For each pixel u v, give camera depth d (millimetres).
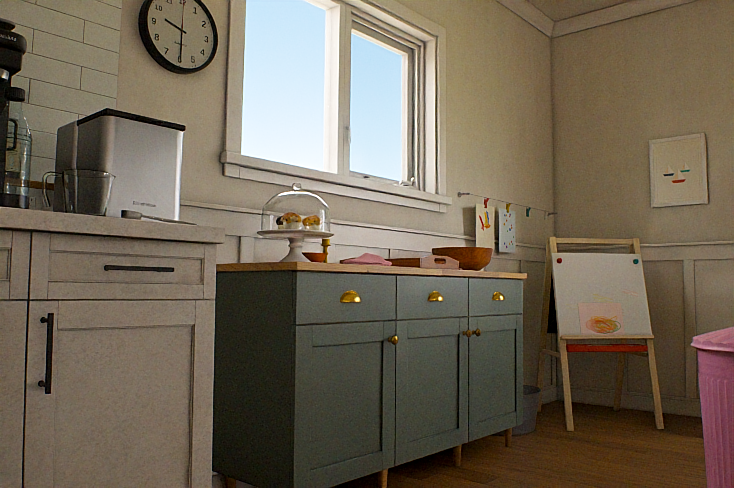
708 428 1843
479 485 2409
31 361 1220
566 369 3444
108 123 1512
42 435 1228
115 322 1358
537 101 4310
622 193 4108
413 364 2401
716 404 1795
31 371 1219
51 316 1215
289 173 2506
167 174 1623
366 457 2166
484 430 2753
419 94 3408
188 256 1504
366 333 2194
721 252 3674
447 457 2818
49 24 1843
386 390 2262
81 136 1585
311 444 1985
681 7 3918
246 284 2125
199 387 1510
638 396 3940
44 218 1221
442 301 2550
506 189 3919
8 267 1200
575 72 4380
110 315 1350
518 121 4083
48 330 1210
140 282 1411
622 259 3662
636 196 4046
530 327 4080
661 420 3387
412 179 3216
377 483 2429
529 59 4250
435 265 2534
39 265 1241
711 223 3732
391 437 2271
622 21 4173
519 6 4102
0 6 1738
